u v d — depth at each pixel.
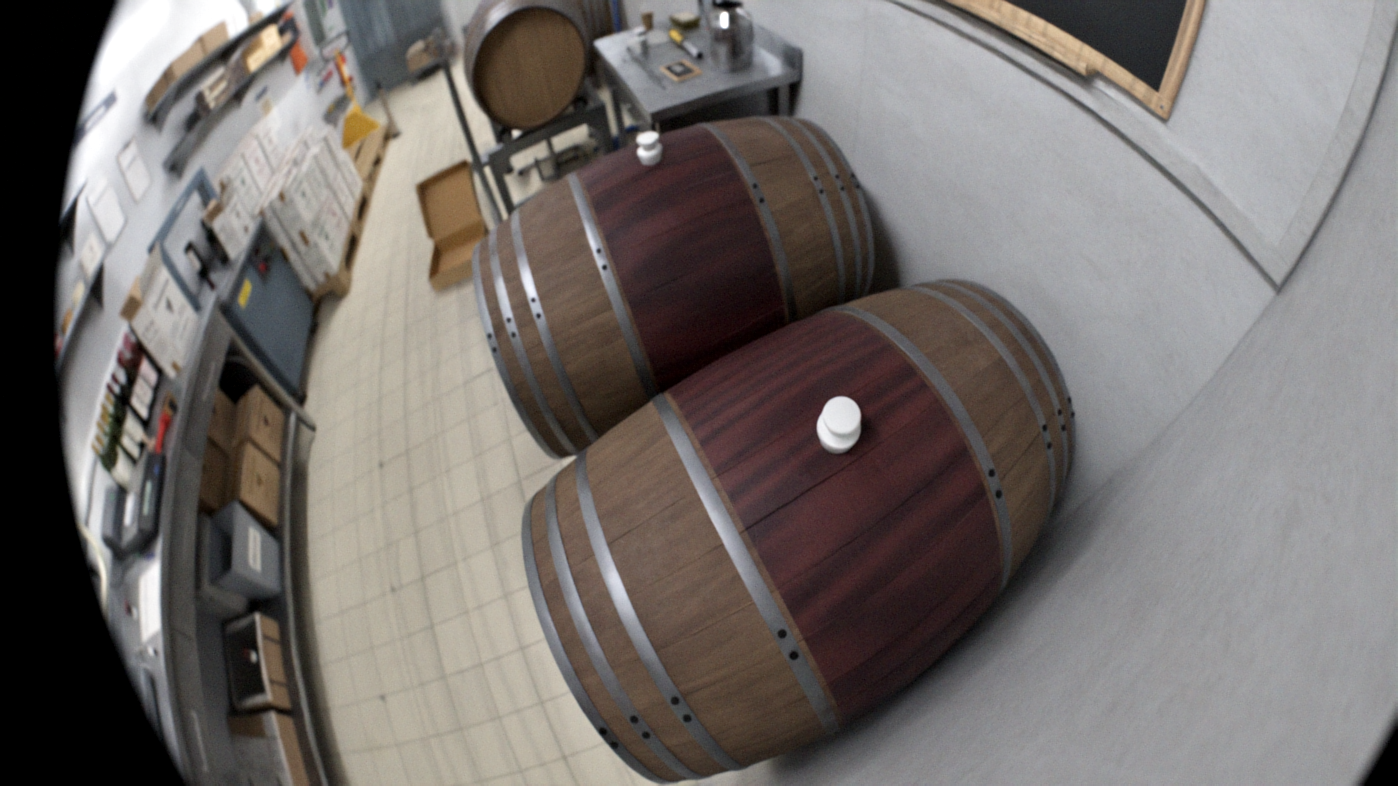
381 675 0.940
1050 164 0.815
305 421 1.422
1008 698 0.342
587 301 0.877
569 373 0.889
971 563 0.584
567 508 0.603
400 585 1.171
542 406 0.895
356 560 1.182
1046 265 0.923
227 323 0.922
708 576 0.515
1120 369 0.809
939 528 0.569
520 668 1.088
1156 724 0.128
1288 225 0.373
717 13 1.351
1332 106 0.227
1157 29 0.470
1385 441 0.064
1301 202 0.336
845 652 0.512
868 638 0.521
